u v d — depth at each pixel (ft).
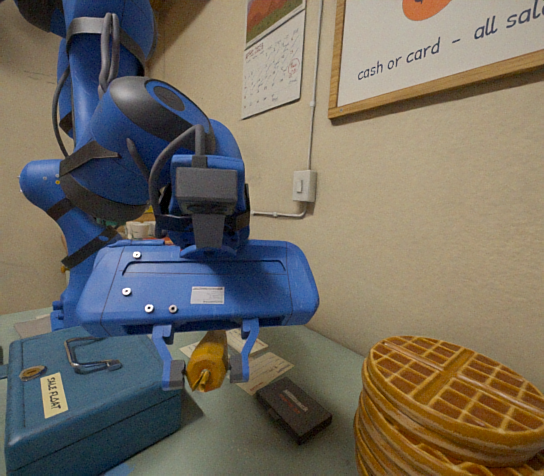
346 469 1.119
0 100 4.254
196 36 3.840
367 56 1.854
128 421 1.084
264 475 1.076
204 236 0.768
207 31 3.591
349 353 2.004
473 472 0.760
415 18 1.610
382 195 1.853
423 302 1.685
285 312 0.757
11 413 0.956
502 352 1.401
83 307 0.669
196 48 3.859
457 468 0.764
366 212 1.952
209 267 0.810
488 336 1.442
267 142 2.761
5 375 1.187
